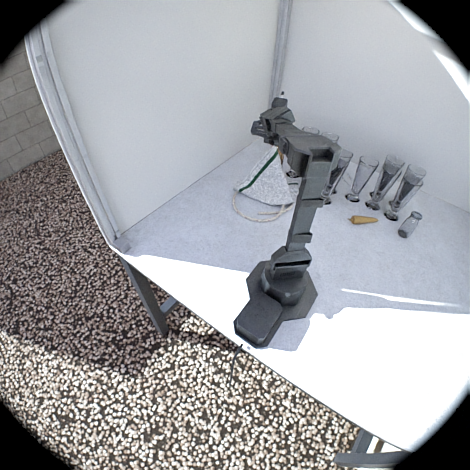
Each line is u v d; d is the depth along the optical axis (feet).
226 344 4.682
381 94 3.275
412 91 3.010
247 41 3.052
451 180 3.335
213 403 3.983
